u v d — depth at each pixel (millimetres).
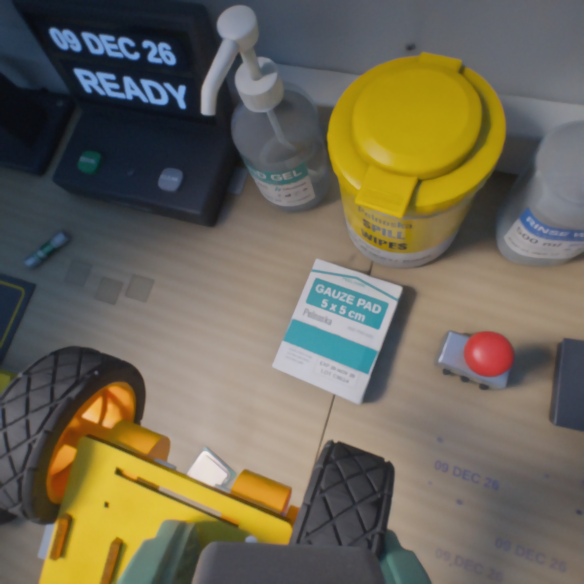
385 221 307
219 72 257
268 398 403
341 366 370
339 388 367
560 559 333
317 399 395
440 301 397
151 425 416
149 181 446
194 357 426
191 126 444
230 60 260
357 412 386
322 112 410
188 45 356
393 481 139
